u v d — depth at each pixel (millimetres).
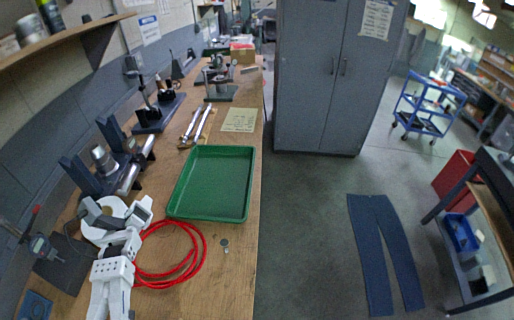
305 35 1088
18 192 453
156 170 697
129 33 862
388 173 1789
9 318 357
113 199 557
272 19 5015
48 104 521
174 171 684
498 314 752
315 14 957
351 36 1016
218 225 540
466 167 1156
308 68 1282
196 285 446
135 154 618
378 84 1243
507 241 583
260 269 1347
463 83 2237
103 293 207
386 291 1129
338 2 855
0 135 365
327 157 1976
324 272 1285
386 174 1782
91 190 593
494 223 669
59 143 606
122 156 736
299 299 1196
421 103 1625
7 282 377
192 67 1425
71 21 492
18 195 454
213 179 639
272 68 3835
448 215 1150
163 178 668
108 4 638
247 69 1241
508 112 1390
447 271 1108
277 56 1368
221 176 644
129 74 775
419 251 1259
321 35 1065
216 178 641
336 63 1203
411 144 2075
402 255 1263
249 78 1188
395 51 998
